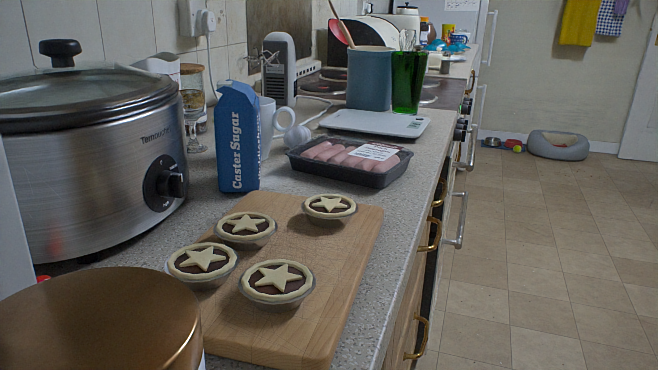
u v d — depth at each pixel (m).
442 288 2.083
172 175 0.550
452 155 1.325
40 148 0.438
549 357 1.699
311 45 1.864
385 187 0.734
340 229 0.561
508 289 2.089
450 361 1.667
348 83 1.203
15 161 0.434
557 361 1.681
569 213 2.849
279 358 0.368
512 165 3.641
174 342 0.199
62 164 0.452
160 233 0.578
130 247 0.545
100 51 0.853
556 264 2.296
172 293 0.231
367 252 0.514
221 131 0.652
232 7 1.265
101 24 0.846
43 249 0.471
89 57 0.831
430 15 3.078
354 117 1.071
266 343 0.376
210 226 0.598
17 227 0.285
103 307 0.219
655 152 3.762
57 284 0.235
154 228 0.589
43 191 0.452
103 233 0.500
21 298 0.224
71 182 0.462
